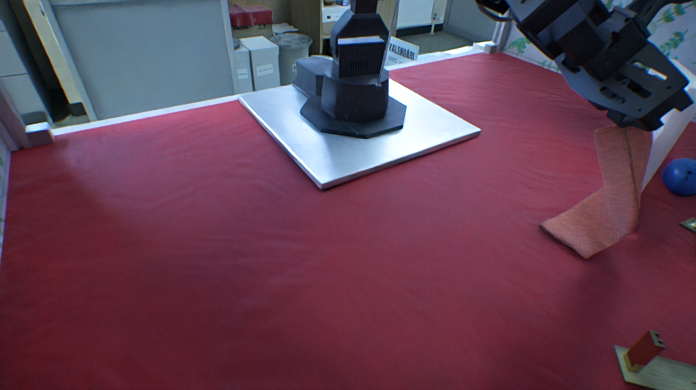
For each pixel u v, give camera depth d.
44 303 0.387
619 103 0.344
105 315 0.380
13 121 0.581
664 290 0.444
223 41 1.556
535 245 0.493
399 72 0.981
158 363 0.344
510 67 1.060
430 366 0.356
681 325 0.407
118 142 0.639
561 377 0.354
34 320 0.371
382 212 0.530
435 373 0.350
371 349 0.366
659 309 0.422
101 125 0.688
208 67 1.578
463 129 0.715
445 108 0.819
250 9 2.399
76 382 0.327
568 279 0.450
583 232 0.505
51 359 0.342
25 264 0.425
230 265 0.440
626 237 0.515
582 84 0.368
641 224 0.539
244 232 0.484
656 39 0.841
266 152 0.639
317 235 0.487
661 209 0.570
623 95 0.328
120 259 0.438
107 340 0.359
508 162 0.655
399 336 0.379
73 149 0.615
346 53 0.651
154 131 0.675
